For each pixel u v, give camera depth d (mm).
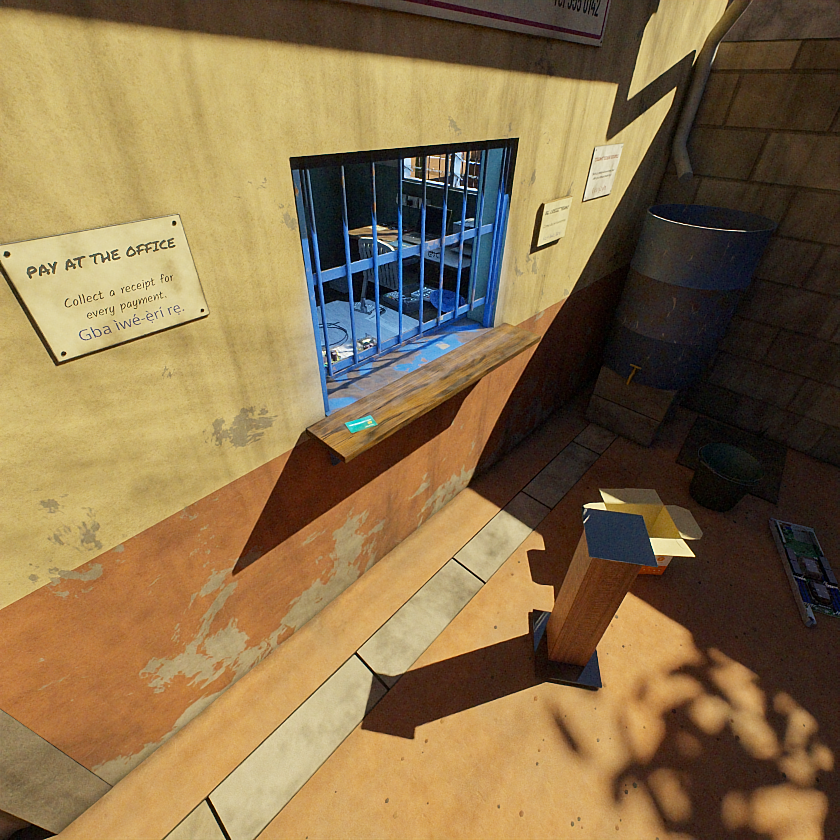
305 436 1325
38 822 1201
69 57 634
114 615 1098
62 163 676
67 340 775
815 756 1469
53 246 707
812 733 1522
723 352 2785
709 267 2087
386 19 956
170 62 720
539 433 2823
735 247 2021
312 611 1788
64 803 1241
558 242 1989
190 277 882
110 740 1270
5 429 768
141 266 811
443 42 1088
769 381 2678
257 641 1596
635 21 1678
